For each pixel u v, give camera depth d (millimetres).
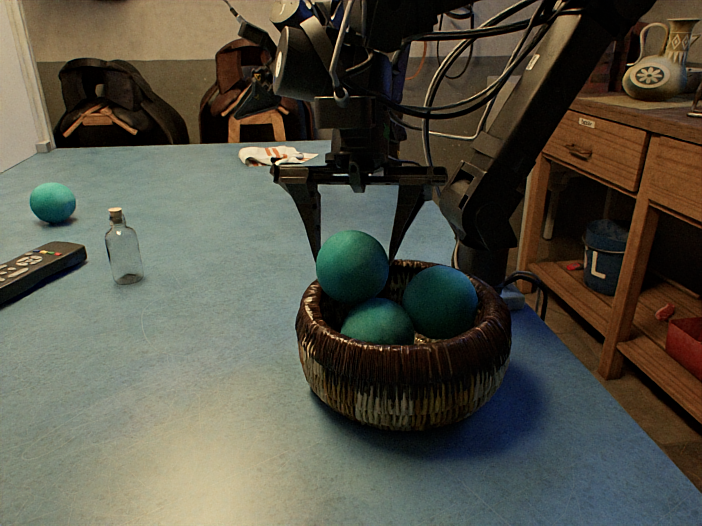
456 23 2423
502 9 2431
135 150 1464
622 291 1646
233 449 433
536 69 572
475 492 393
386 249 817
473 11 2414
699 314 1870
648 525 367
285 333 596
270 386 509
